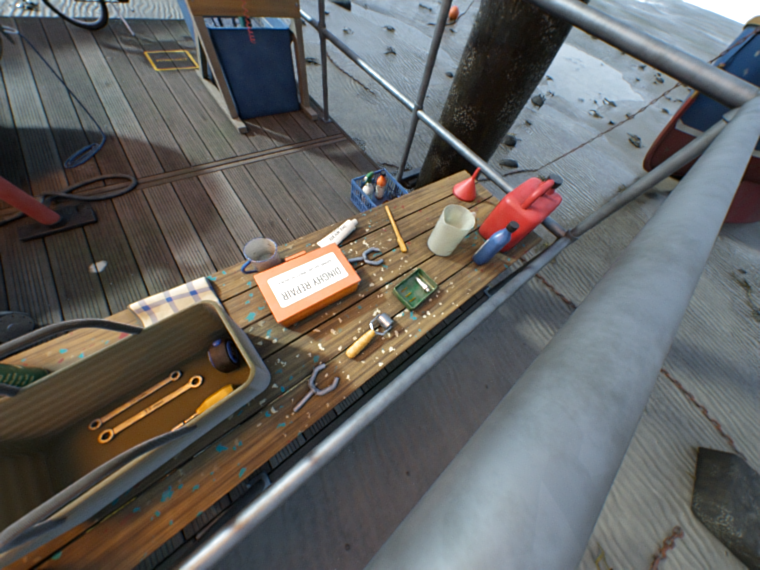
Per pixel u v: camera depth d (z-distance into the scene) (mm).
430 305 709
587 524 68
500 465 76
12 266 1004
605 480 74
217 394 471
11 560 287
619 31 601
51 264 1037
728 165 235
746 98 512
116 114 1547
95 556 372
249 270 652
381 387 1053
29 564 357
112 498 382
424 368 565
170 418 462
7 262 1007
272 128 1786
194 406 478
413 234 836
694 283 132
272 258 602
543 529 64
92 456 417
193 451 453
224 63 1475
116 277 1062
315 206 1493
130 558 378
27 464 378
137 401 460
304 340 591
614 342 102
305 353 576
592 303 130
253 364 396
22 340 284
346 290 631
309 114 1911
